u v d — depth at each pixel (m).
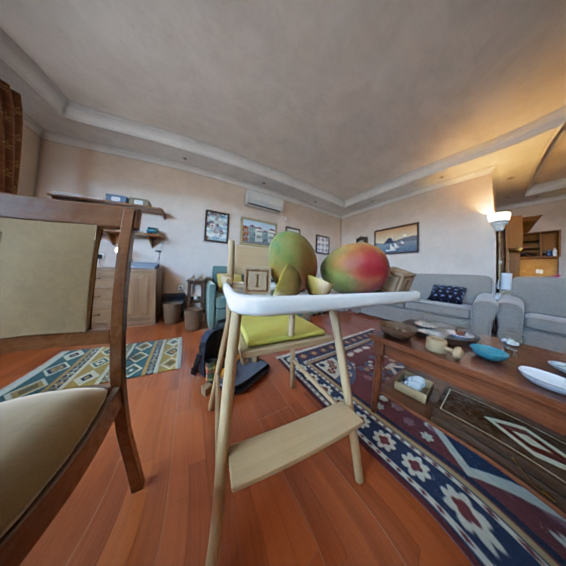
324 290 0.230
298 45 1.004
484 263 1.973
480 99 1.196
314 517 0.374
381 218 3.412
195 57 1.072
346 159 2.347
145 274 1.837
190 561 0.300
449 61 0.989
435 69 1.044
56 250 0.325
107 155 1.858
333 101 1.463
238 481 0.272
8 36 1.006
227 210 2.797
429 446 0.554
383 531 0.346
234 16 0.852
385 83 1.217
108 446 0.505
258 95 1.437
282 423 0.703
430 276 2.439
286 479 0.473
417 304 2.068
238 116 1.686
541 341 1.166
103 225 0.384
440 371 0.531
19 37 0.999
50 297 0.312
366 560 0.308
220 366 0.692
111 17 0.869
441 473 0.457
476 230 2.048
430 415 0.578
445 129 1.569
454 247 2.297
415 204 2.805
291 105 1.541
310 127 1.817
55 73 1.130
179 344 1.436
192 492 0.414
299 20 0.864
